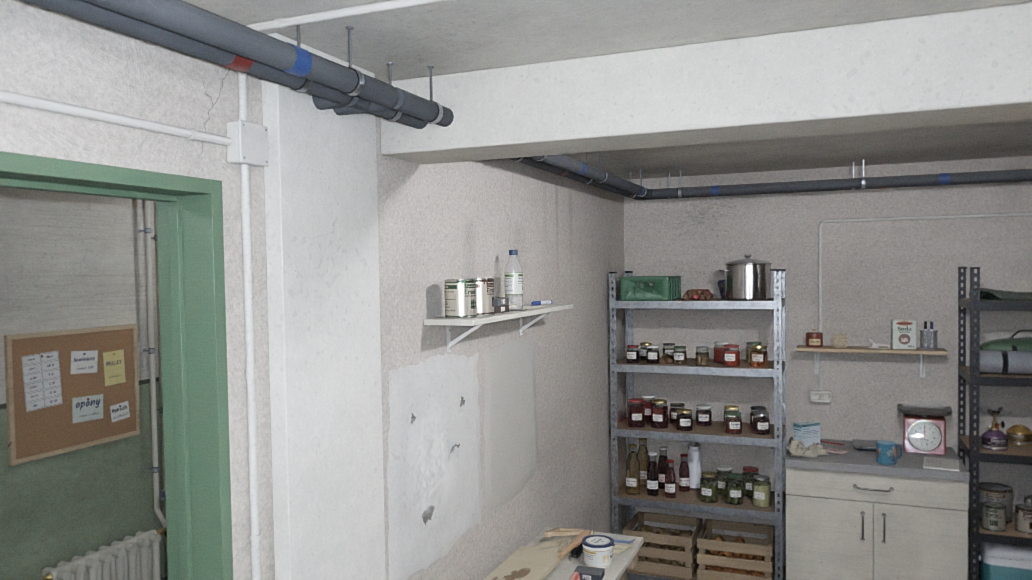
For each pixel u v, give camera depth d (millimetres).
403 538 2232
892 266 4107
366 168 1987
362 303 1969
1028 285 3878
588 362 3958
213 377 1566
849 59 1674
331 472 1845
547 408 3384
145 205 3348
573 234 3732
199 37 1240
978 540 3628
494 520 2849
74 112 1249
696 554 4491
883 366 4142
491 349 2827
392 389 2184
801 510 3839
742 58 1758
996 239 3923
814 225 4245
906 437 3929
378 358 2038
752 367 4042
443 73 2044
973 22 1584
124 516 3300
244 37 1311
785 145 3386
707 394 4499
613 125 1877
